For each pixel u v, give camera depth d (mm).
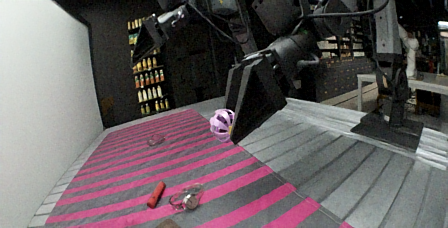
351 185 247
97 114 929
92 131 803
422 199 142
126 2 2655
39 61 327
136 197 315
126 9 2689
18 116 209
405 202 160
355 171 293
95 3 2366
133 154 538
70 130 548
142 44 378
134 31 2783
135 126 924
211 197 301
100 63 2682
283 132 522
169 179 374
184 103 5167
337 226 185
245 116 242
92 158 543
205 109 1014
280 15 244
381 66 316
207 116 855
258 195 287
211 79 5920
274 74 224
